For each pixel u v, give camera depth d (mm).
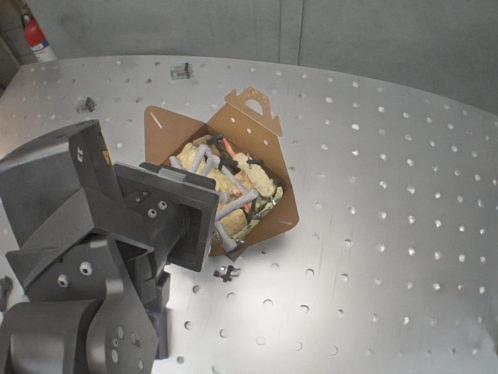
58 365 93
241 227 435
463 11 432
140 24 656
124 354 119
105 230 133
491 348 357
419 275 424
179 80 595
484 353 356
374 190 483
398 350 382
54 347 97
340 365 381
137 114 566
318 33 610
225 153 478
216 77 593
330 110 549
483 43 477
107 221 138
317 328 405
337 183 491
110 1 588
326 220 467
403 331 392
